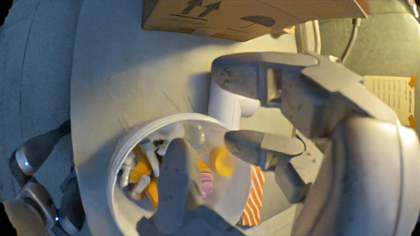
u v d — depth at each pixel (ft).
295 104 0.242
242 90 0.322
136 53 1.118
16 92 2.263
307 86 0.226
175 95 1.277
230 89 0.339
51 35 2.630
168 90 1.249
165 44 1.213
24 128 2.434
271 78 0.306
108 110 1.052
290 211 2.121
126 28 1.065
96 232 0.995
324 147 2.182
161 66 1.212
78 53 0.921
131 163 0.830
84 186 0.973
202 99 1.387
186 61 1.302
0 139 1.933
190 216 0.213
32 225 0.612
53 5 2.500
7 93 2.086
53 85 2.800
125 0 1.034
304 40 1.913
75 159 0.945
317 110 0.205
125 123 1.112
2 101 1.985
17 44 2.098
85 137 0.980
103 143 1.043
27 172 1.051
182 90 1.301
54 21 2.608
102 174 1.040
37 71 2.554
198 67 1.354
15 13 1.737
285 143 0.385
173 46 1.244
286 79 0.248
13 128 2.240
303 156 0.350
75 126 0.944
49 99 2.770
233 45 1.504
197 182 0.272
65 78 2.934
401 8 1.010
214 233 0.182
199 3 0.833
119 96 1.083
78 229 1.327
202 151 1.047
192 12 0.935
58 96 2.879
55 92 2.836
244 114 1.356
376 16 1.401
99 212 1.019
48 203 1.086
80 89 0.950
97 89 1.007
